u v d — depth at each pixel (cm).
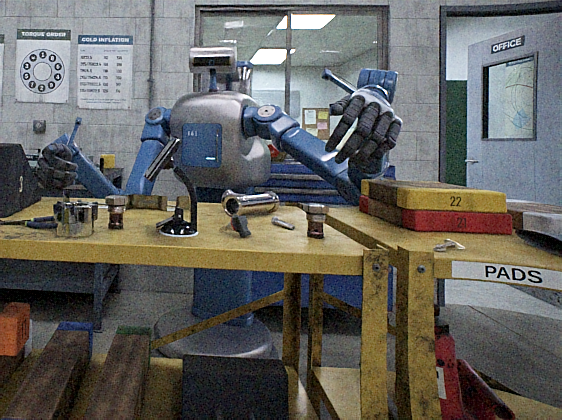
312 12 304.6
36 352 111.6
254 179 179.9
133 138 308.0
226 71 177.6
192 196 73.2
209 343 169.1
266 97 831.5
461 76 447.9
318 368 107.2
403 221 84.1
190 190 73.2
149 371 104.1
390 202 89.0
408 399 60.5
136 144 307.7
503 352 232.6
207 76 198.5
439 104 293.1
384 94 91.9
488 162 358.0
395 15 297.0
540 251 68.6
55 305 273.2
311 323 106.6
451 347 88.5
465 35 443.3
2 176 84.4
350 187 125.4
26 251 65.7
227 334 177.6
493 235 78.4
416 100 294.0
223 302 189.2
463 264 60.8
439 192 80.8
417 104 293.8
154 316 260.5
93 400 77.4
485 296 312.3
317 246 66.7
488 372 211.0
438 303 287.7
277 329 246.4
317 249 64.7
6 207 83.5
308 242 69.3
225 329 182.4
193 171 174.0
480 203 79.9
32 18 316.9
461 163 426.8
